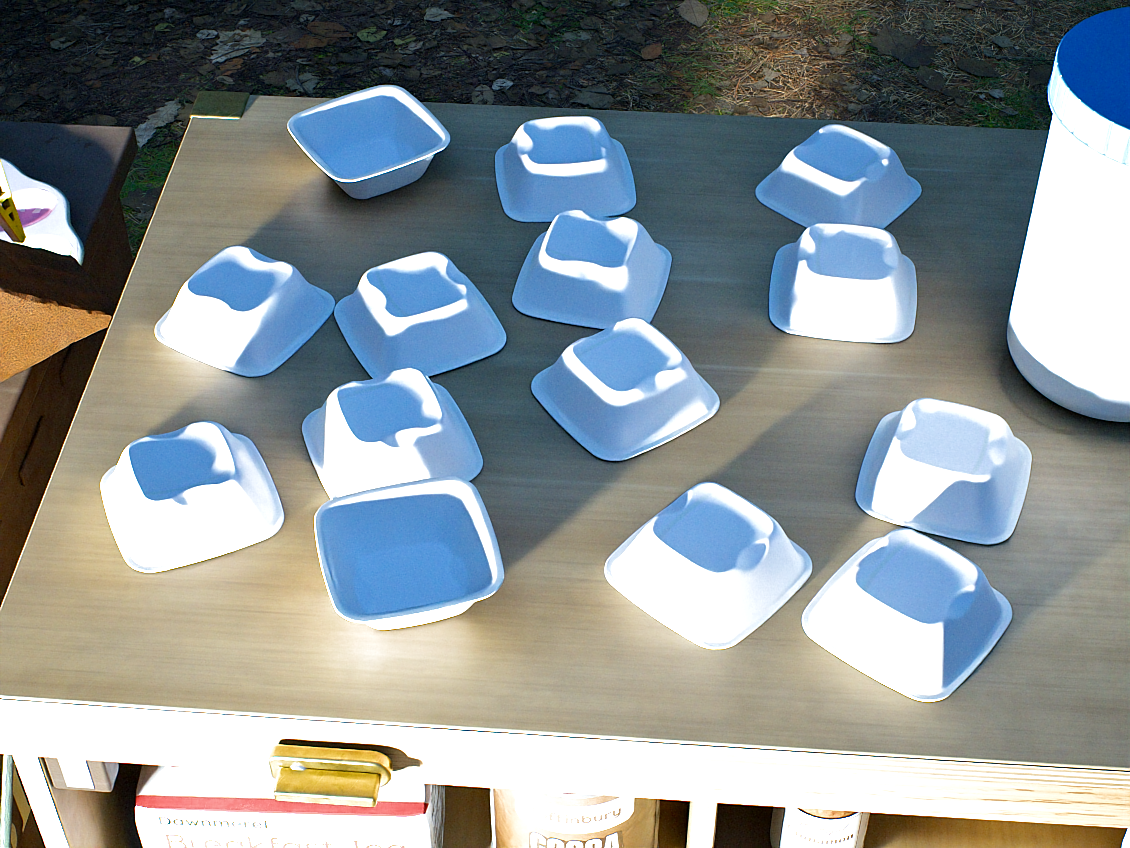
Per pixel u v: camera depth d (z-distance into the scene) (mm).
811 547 762
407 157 954
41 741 730
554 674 715
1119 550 760
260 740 717
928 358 846
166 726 711
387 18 3111
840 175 907
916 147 964
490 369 841
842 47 3044
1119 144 712
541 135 934
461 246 906
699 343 854
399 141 963
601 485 788
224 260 862
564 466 797
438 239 910
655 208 927
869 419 817
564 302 863
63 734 725
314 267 894
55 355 1310
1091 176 735
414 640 728
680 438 809
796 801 716
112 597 744
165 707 705
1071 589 745
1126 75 732
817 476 792
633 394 794
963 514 763
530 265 892
